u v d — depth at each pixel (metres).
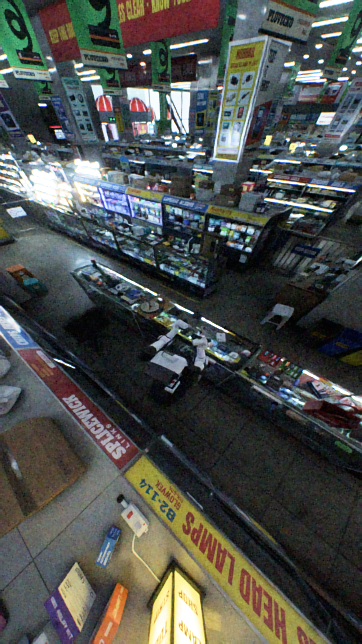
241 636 0.603
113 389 2.436
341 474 1.852
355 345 2.350
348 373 2.579
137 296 2.242
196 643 0.497
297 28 1.752
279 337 3.002
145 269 4.158
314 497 1.741
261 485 1.799
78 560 0.707
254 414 2.227
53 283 3.991
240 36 3.427
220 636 0.603
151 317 2.063
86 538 0.744
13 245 5.179
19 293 3.429
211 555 0.744
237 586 0.692
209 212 3.591
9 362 1.229
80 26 2.445
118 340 2.969
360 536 1.579
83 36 2.509
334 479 1.827
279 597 0.715
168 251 3.172
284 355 2.776
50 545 0.732
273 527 1.615
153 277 4.131
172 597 0.577
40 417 0.958
